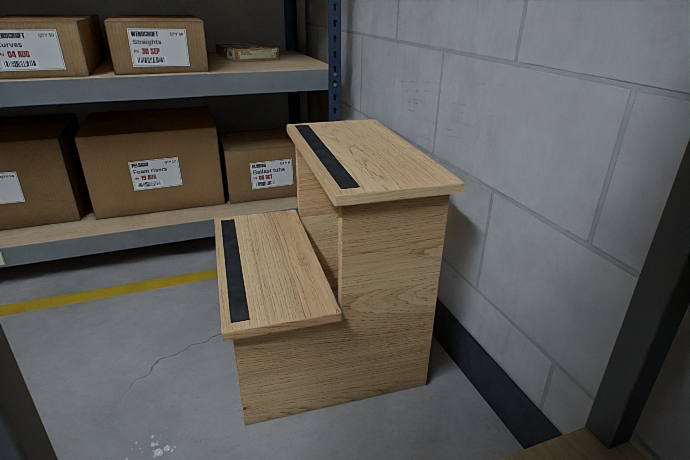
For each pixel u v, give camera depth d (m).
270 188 1.416
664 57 0.468
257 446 0.780
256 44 1.477
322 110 1.603
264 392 0.794
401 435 0.804
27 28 0.990
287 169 1.405
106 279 1.231
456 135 0.844
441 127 0.888
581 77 0.567
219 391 0.888
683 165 0.389
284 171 1.405
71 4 1.384
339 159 0.788
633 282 0.541
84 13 1.405
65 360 0.957
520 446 0.787
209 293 1.180
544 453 0.507
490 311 0.824
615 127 0.533
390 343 0.829
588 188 0.582
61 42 1.021
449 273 0.942
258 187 1.400
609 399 0.500
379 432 0.809
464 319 0.913
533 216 0.684
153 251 1.369
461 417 0.840
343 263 0.721
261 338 0.740
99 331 1.041
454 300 0.939
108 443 0.782
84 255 1.343
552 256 0.659
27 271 1.261
